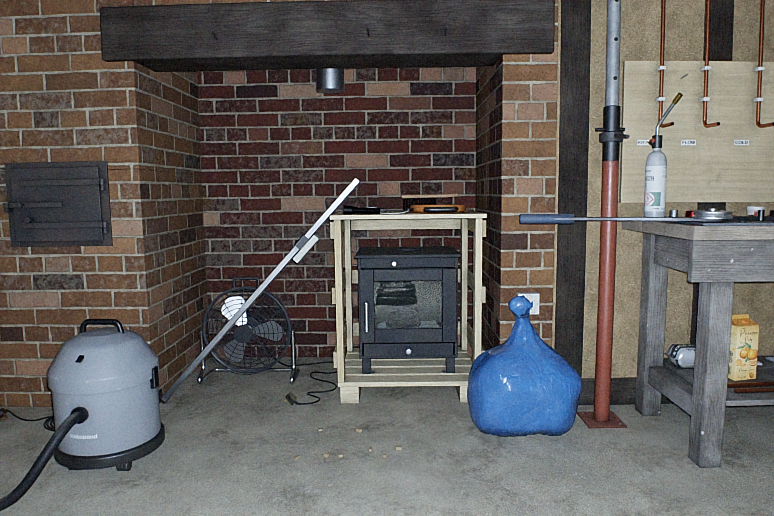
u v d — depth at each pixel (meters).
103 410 1.715
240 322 2.656
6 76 2.191
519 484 1.705
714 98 2.160
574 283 2.269
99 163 2.220
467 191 2.967
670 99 2.162
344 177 2.963
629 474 1.749
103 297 2.295
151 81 2.347
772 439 1.964
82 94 2.198
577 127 2.196
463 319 2.824
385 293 2.767
